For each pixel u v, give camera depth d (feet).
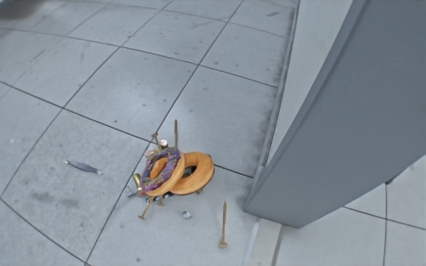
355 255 1.274
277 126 1.458
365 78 0.415
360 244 1.316
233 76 2.146
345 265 1.239
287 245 1.322
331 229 1.382
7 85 1.985
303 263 1.256
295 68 1.403
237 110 1.911
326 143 0.626
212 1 3.080
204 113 1.874
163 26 2.612
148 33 2.514
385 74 0.386
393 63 0.360
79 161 1.561
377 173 0.643
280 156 0.772
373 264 1.230
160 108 1.880
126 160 1.596
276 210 1.214
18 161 1.505
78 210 1.358
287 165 0.797
